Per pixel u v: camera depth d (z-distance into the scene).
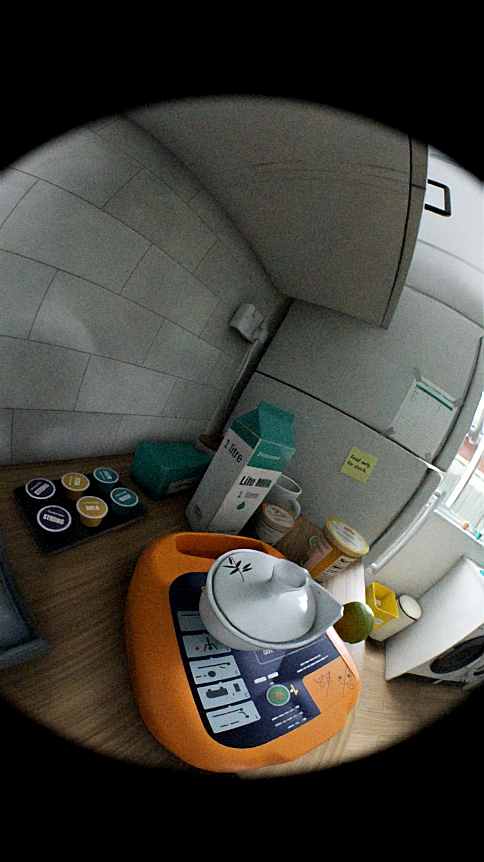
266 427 0.260
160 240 0.206
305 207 0.166
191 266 0.279
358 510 0.476
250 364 0.652
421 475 0.401
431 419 0.385
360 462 0.475
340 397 0.496
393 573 1.048
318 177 0.098
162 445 0.382
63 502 0.223
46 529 0.151
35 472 0.234
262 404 0.264
